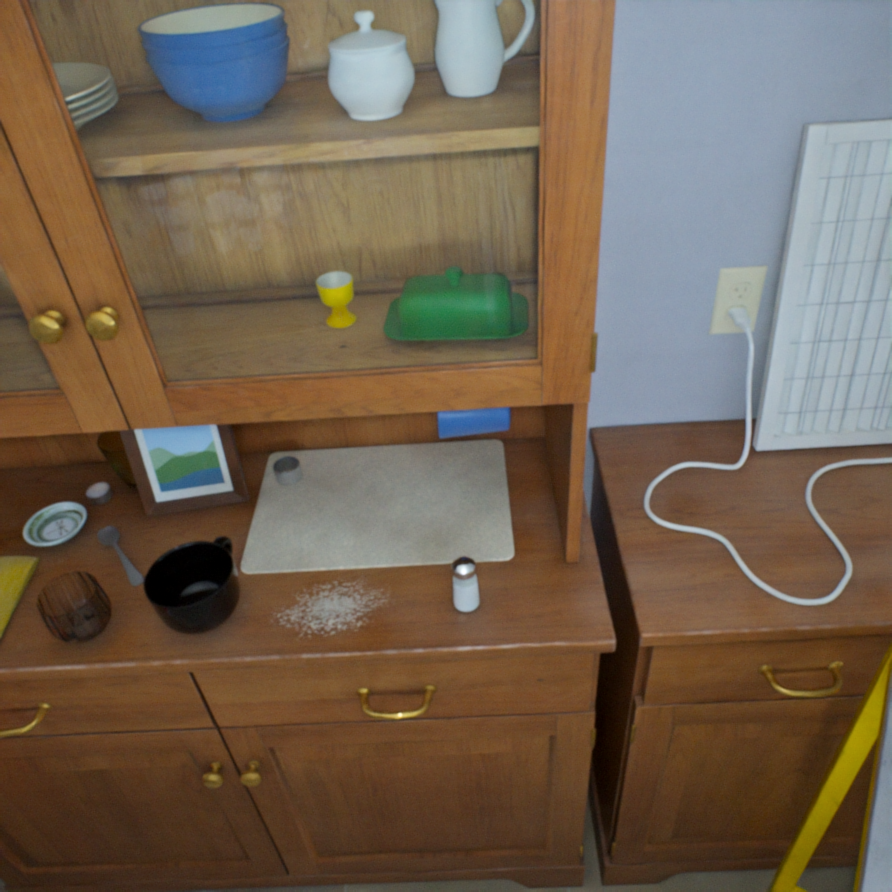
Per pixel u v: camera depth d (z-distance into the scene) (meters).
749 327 1.140
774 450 1.253
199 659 1.028
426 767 1.242
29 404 0.899
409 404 0.903
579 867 1.491
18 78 0.672
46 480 1.341
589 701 1.120
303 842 1.414
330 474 1.294
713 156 1.038
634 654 1.108
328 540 1.176
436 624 1.045
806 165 1.021
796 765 1.246
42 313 0.822
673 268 1.144
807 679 1.087
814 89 0.984
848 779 1.116
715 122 1.010
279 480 1.275
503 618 1.044
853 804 1.334
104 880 1.518
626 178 1.057
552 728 1.167
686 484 1.206
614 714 1.318
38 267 0.788
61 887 1.535
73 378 0.876
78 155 0.719
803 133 1.014
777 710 1.139
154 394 0.891
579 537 1.078
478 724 1.158
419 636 1.031
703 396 1.295
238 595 1.061
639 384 1.279
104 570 1.166
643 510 1.169
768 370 1.180
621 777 1.300
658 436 1.301
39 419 0.914
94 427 0.922
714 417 1.324
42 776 1.253
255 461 1.341
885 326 1.152
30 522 1.229
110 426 0.921
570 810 1.339
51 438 1.332
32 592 1.141
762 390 1.210
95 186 0.739
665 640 1.002
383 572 1.123
